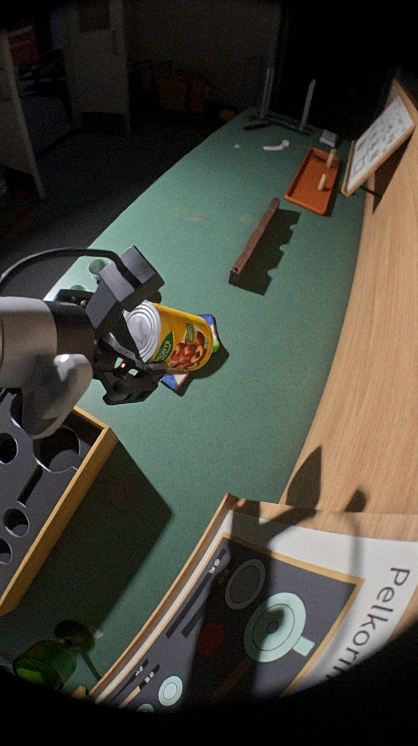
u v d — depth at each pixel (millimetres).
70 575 458
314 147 1109
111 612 427
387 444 265
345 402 459
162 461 565
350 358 533
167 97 2438
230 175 954
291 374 644
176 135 2558
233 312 709
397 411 275
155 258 777
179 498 535
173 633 274
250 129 1138
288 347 672
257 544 290
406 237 421
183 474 555
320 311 716
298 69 4069
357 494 272
